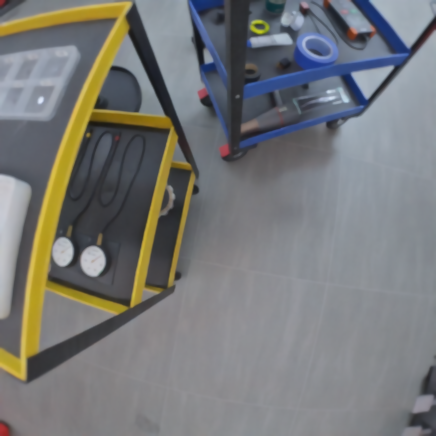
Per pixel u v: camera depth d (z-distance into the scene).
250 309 1.022
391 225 1.060
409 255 1.033
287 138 1.143
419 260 1.026
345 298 1.014
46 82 0.243
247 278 1.045
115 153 0.599
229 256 1.062
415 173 1.098
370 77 1.197
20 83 0.245
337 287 1.024
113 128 0.611
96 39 0.264
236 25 0.369
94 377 0.980
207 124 1.166
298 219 1.079
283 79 0.578
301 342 0.990
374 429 0.887
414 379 0.923
